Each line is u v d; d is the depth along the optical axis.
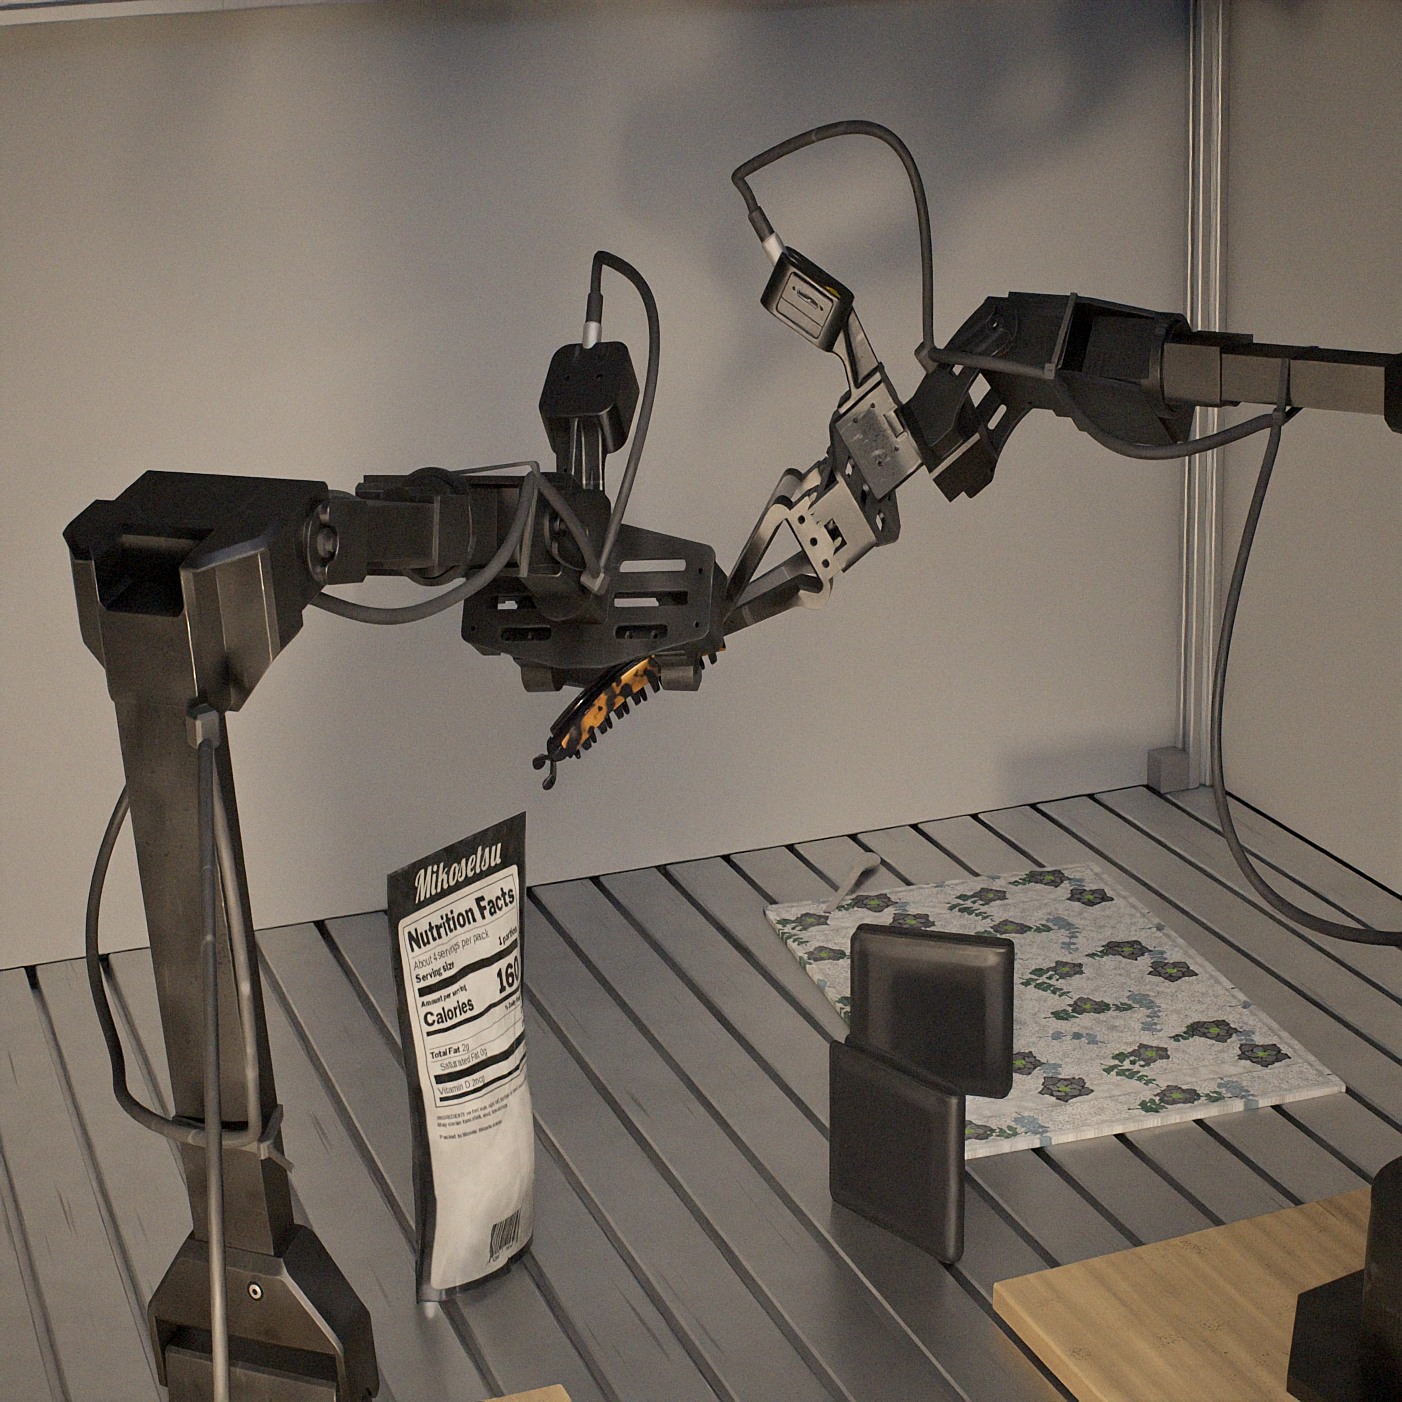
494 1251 1.595
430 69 2.064
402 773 2.158
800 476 1.571
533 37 2.090
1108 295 2.318
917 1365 1.503
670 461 2.195
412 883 1.541
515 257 2.116
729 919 2.141
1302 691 2.267
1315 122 2.173
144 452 2.035
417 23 2.054
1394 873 2.155
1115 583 2.372
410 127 2.066
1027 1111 1.792
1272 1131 1.762
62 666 2.040
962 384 1.485
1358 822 2.200
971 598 2.321
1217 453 2.352
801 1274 1.604
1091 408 1.481
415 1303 1.579
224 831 1.057
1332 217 2.162
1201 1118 1.788
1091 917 2.113
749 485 2.225
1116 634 2.381
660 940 2.103
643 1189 1.711
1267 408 2.283
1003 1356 1.509
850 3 2.182
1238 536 2.346
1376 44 2.080
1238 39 2.273
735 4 2.146
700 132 2.155
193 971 1.099
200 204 2.017
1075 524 2.346
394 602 2.130
